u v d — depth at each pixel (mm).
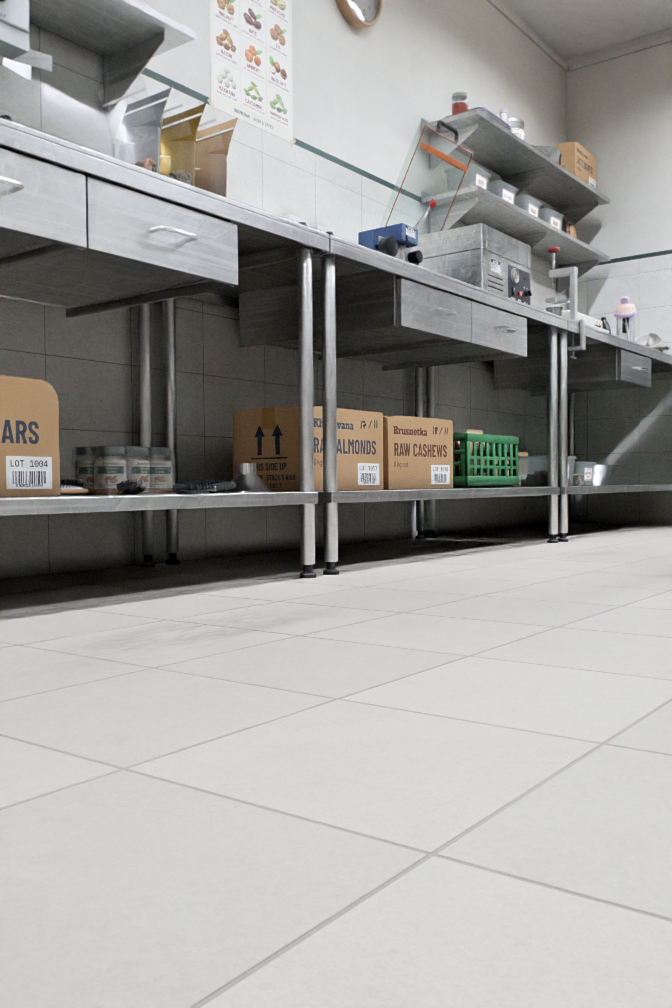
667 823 631
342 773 748
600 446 5207
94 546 2594
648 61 4986
